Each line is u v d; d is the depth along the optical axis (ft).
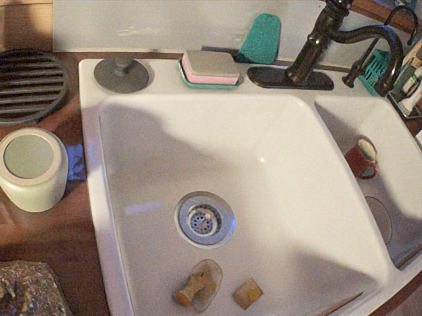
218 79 1.820
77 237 1.157
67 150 1.409
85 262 1.097
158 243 1.847
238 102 1.931
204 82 1.816
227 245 1.935
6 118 1.431
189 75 1.790
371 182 2.558
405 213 2.151
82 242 1.149
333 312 1.225
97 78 1.668
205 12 1.893
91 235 1.178
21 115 1.467
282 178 2.232
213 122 2.013
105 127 1.748
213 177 2.266
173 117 1.880
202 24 1.964
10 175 1.019
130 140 1.934
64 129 1.480
